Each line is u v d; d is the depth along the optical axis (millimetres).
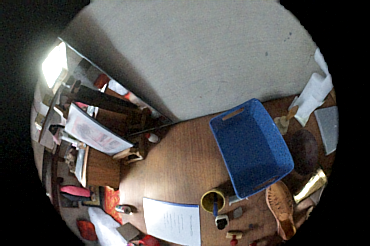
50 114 231
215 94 357
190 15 124
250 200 253
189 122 498
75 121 255
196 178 379
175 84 308
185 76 281
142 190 455
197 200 337
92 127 305
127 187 505
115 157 481
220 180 337
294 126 261
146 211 390
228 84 309
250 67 235
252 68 237
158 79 284
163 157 483
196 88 328
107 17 85
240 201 268
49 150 453
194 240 246
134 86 296
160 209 371
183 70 261
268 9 62
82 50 125
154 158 504
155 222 346
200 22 138
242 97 368
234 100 388
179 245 251
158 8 103
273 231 131
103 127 319
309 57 105
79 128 289
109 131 344
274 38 126
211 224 266
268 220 174
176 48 198
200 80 296
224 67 248
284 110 306
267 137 296
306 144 200
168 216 342
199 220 291
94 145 406
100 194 1642
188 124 496
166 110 440
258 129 338
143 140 588
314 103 143
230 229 226
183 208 339
